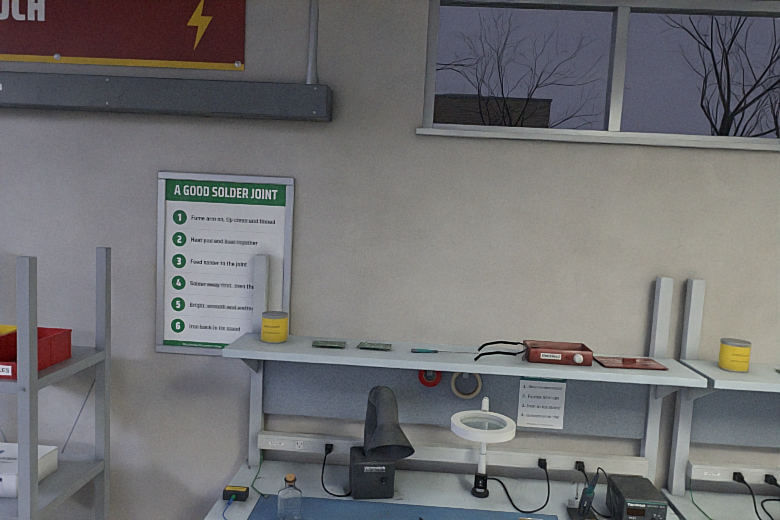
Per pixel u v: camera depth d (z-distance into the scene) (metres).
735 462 2.017
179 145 2.015
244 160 2.009
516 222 1.981
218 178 2.007
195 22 1.967
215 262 2.039
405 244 2.007
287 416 2.082
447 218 1.992
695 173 1.938
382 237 2.009
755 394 1.946
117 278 2.068
